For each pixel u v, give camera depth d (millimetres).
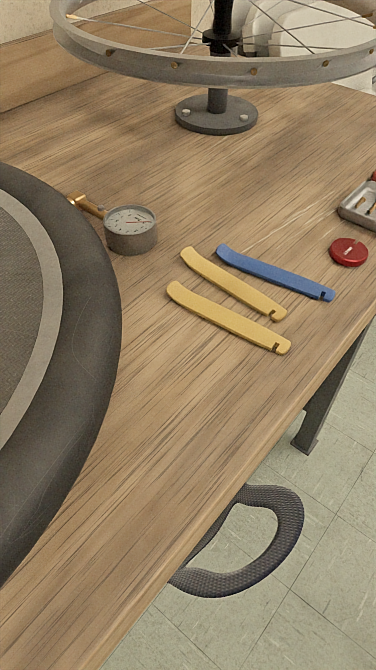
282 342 377
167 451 318
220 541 1140
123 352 375
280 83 443
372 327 1622
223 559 1112
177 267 445
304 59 428
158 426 331
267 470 1265
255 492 763
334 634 1011
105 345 274
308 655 985
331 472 1264
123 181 546
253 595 1061
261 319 402
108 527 284
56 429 232
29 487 213
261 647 994
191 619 1027
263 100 707
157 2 779
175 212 506
